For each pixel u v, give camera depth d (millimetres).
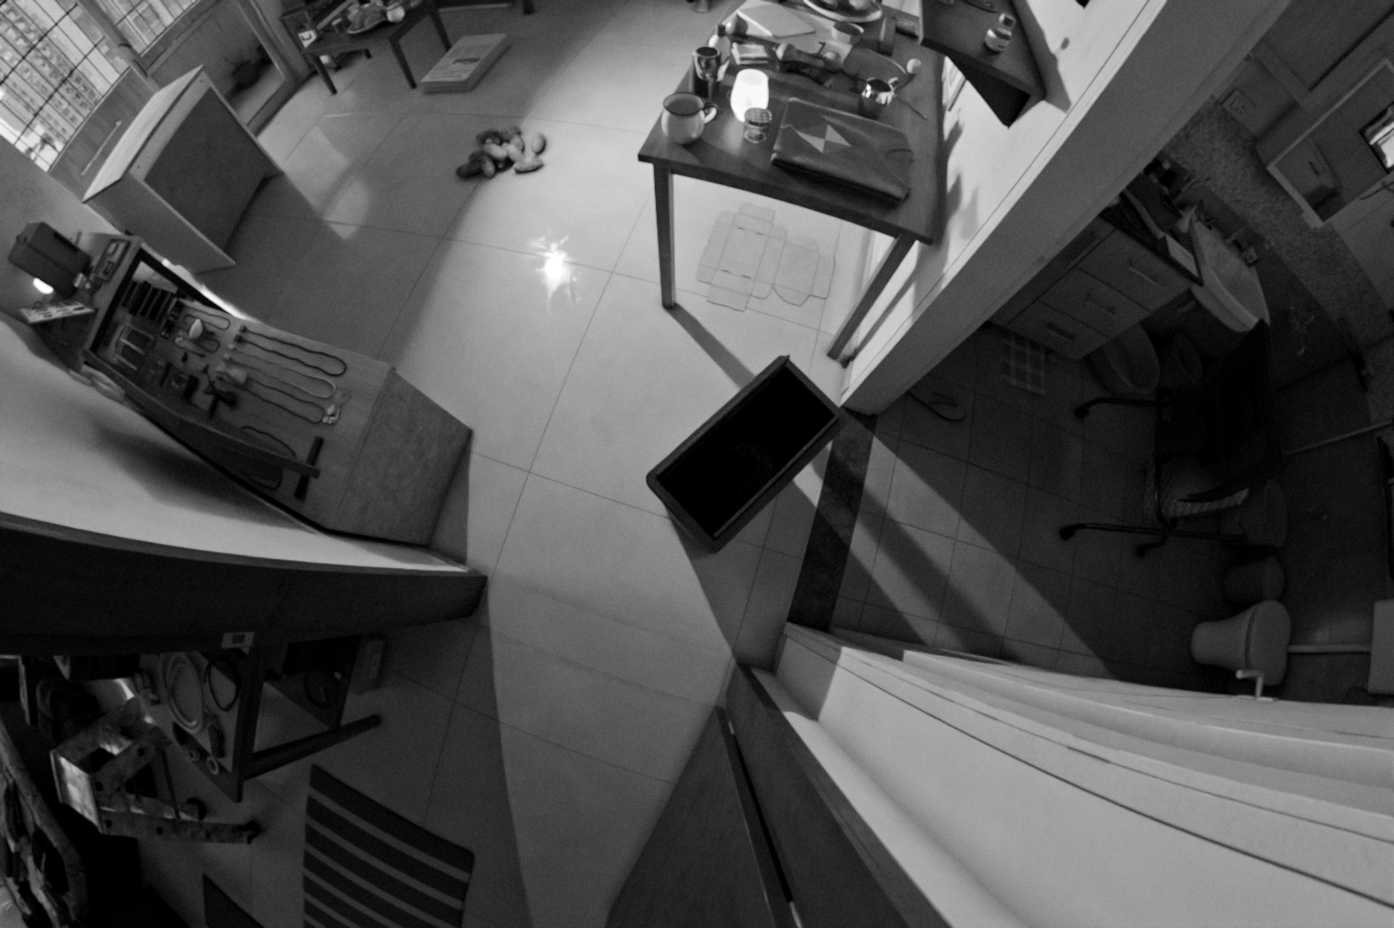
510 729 1365
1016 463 1627
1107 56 365
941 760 463
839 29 1192
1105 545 1549
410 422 1233
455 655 1419
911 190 1013
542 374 1671
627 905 1030
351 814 1228
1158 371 1589
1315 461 1109
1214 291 979
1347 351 886
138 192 1100
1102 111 419
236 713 693
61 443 374
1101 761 251
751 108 978
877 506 1577
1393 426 622
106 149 1397
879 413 1639
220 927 922
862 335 1591
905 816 462
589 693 1407
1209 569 1517
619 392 1659
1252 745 182
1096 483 1614
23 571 163
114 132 1375
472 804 1288
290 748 897
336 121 2094
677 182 1911
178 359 1088
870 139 1009
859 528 1557
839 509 1572
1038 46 557
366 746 1314
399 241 1827
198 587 430
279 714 1312
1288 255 859
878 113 1035
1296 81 338
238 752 670
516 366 1677
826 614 1485
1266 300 1096
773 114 1066
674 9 2344
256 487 993
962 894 281
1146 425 1691
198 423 593
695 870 728
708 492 1462
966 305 941
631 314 1737
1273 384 689
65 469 325
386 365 1083
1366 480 767
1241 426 845
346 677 1139
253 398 1055
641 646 1450
